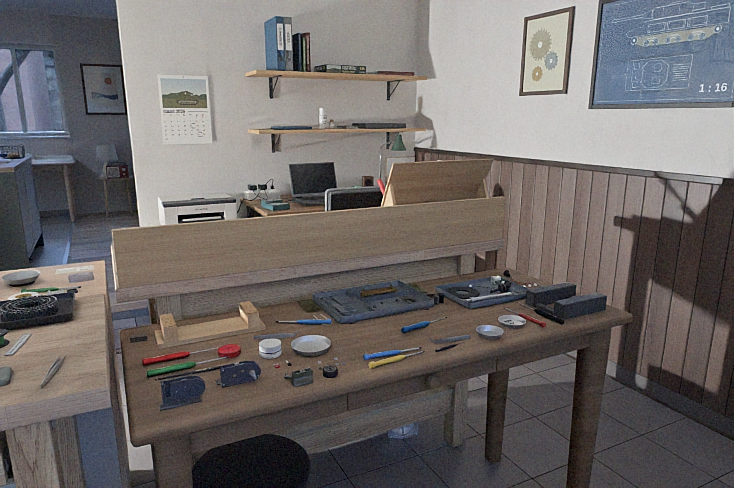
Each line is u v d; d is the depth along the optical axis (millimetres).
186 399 1013
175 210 3034
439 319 1408
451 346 1244
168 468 987
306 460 1308
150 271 1388
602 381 1529
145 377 1105
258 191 3541
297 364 1163
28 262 4258
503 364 1355
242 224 1471
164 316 1301
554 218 2893
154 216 3360
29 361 957
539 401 2425
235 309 1577
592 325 1394
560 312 1415
